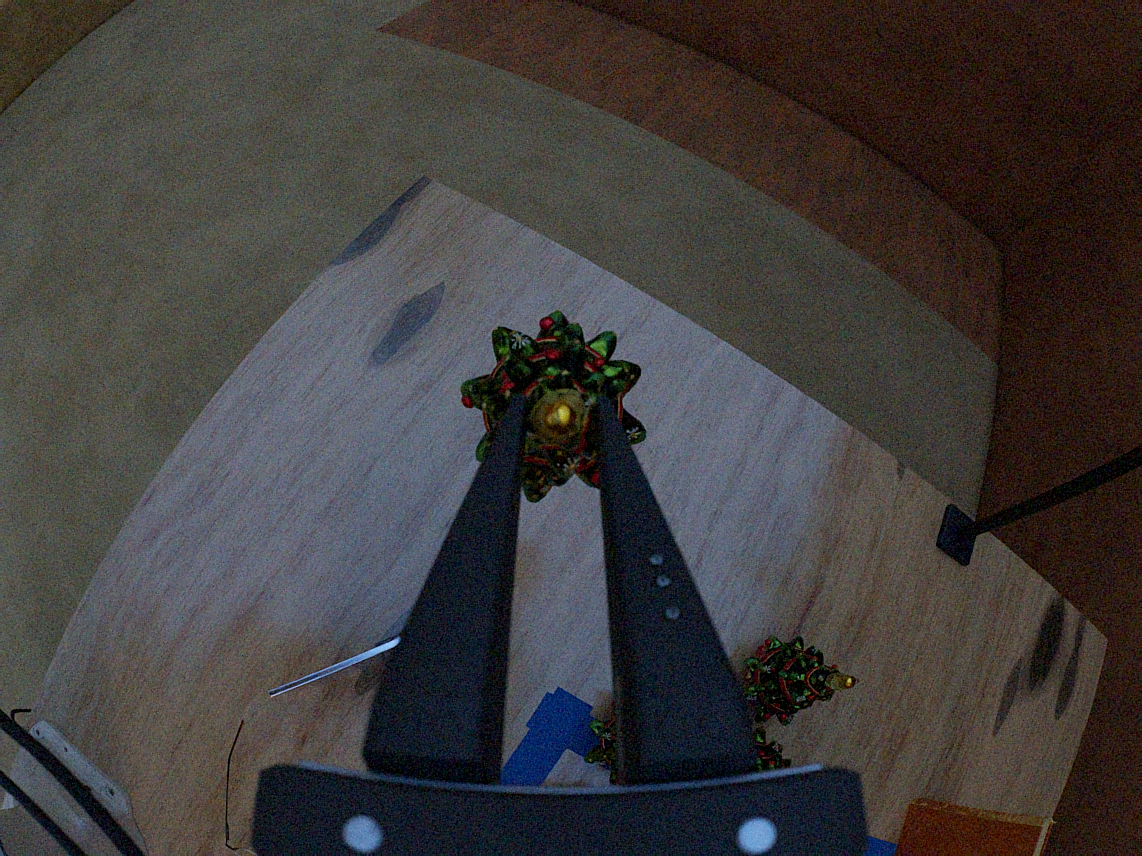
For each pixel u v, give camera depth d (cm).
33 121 170.5
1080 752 59.8
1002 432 153.5
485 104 183.8
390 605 49.9
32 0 134.9
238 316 142.3
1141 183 96.2
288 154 166.4
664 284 161.9
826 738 49.4
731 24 196.3
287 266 149.8
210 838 37.5
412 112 178.8
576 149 179.1
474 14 210.2
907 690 51.9
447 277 63.3
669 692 8.9
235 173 161.5
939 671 53.0
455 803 6.7
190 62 187.2
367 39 196.6
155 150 163.8
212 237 151.0
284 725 44.1
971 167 182.4
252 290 145.7
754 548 56.1
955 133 175.2
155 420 128.2
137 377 131.6
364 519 52.5
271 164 164.1
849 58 179.1
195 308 141.5
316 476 53.3
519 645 50.1
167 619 45.5
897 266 181.3
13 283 135.8
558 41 206.1
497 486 14.2
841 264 176.3
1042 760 48.7
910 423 156.7
